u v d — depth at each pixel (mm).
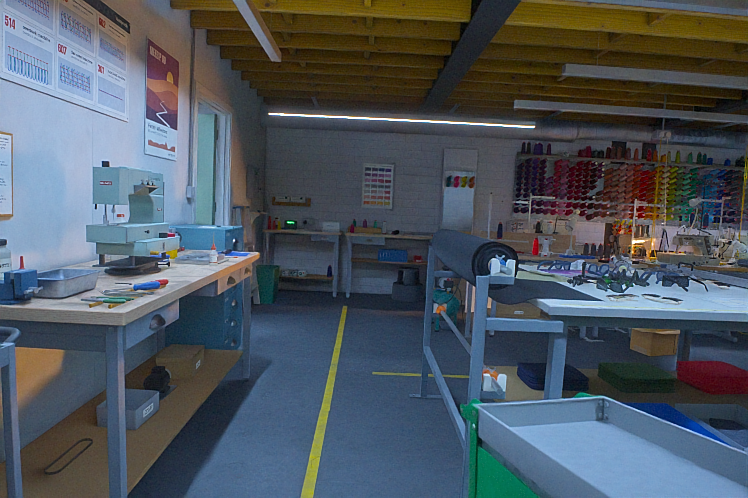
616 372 2649
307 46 3902
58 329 1408
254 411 2699
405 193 6455
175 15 3245
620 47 3562
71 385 2243
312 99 5756
